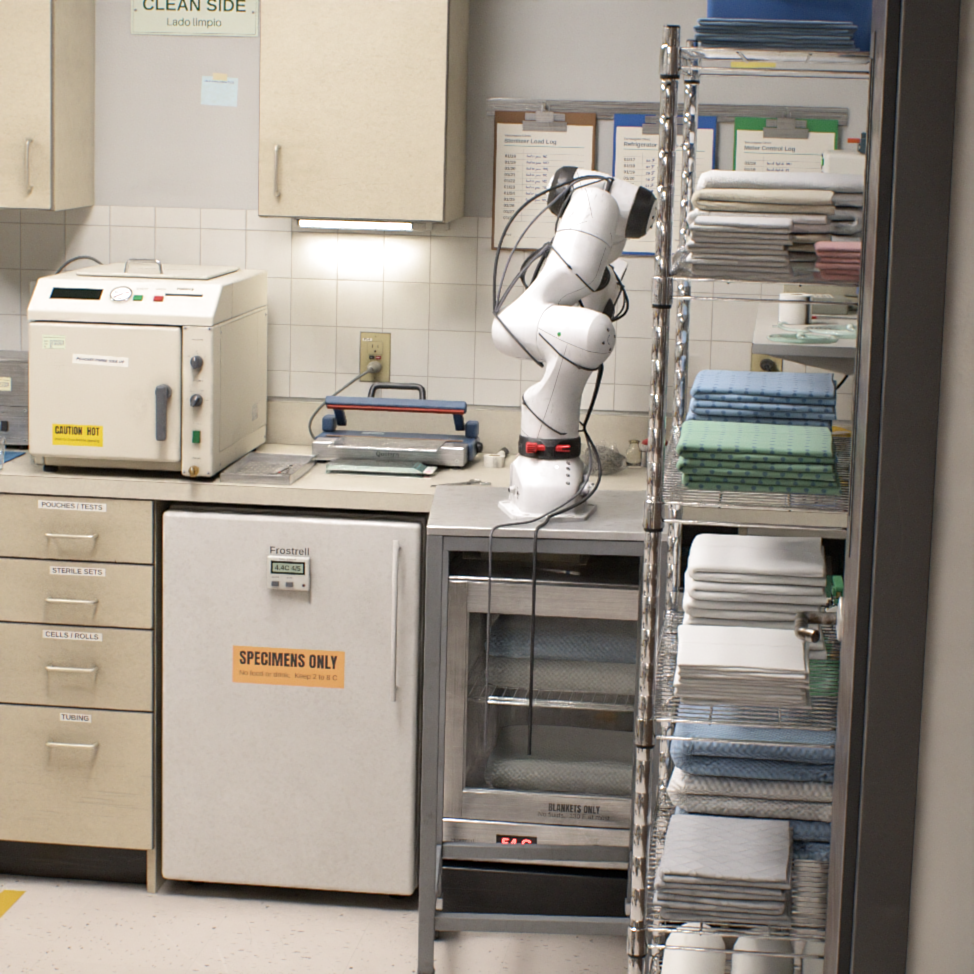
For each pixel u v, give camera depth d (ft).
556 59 17.465
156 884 16.823
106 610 16.451
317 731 16.402
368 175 16.696
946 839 7.584
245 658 16.381
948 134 7.189
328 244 17.879
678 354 13.760
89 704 16.577
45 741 16.662
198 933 16.041
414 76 16.545
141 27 17.800
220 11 17.706
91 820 16.713
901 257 7.266
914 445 7.352
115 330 16.129
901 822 7.546
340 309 17.947
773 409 12.715
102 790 16.666
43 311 16.172
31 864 17.088
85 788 16.680
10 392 17.402
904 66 7.174
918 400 7.328
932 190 7.222
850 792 7.753
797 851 12.798
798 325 15.053
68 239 18.124
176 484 16.230
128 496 16.287
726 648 12.135
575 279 14.656
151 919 16.285
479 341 17.853
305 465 16.774
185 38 17.783
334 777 16.440
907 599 7.431
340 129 16.669
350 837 16.495
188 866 16.680
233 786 16.543
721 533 17.872
